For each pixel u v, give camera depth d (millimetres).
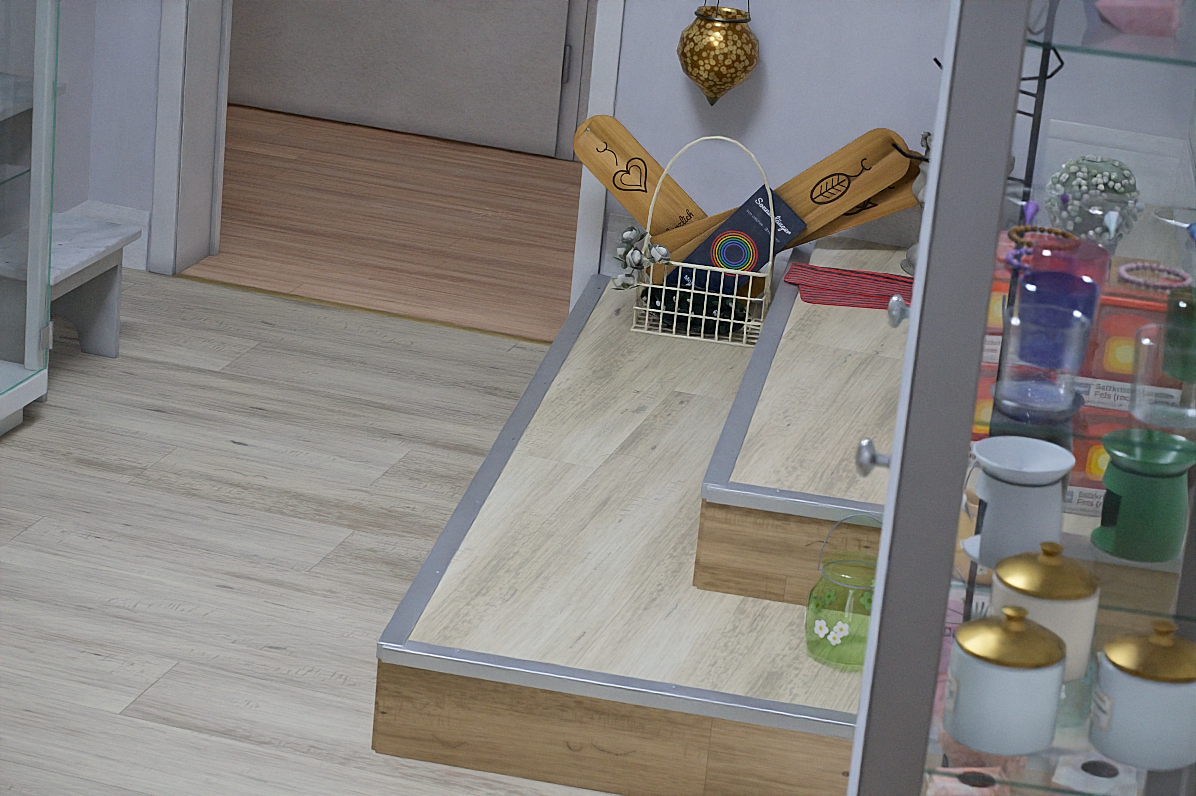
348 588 4721
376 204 6821
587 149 5642
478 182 7079
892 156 5519
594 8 7226
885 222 5689
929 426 2483
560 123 7321
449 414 5530
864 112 5648
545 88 7290
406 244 6541
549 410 5116
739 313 5561
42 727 4161
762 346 5024
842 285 5397
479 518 4616
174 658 4415
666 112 5765
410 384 5668
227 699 4300
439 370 5761
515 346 5941
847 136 5671
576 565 4472
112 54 6082
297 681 4379
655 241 5638
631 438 5020
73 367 5587
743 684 4121
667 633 4263
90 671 4346
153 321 5886
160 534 4860
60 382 5502
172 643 4465
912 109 5619
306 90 7480
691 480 4857
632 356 5433
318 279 6242
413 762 4164
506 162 7276
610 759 4114
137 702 4264
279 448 5282
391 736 4169
